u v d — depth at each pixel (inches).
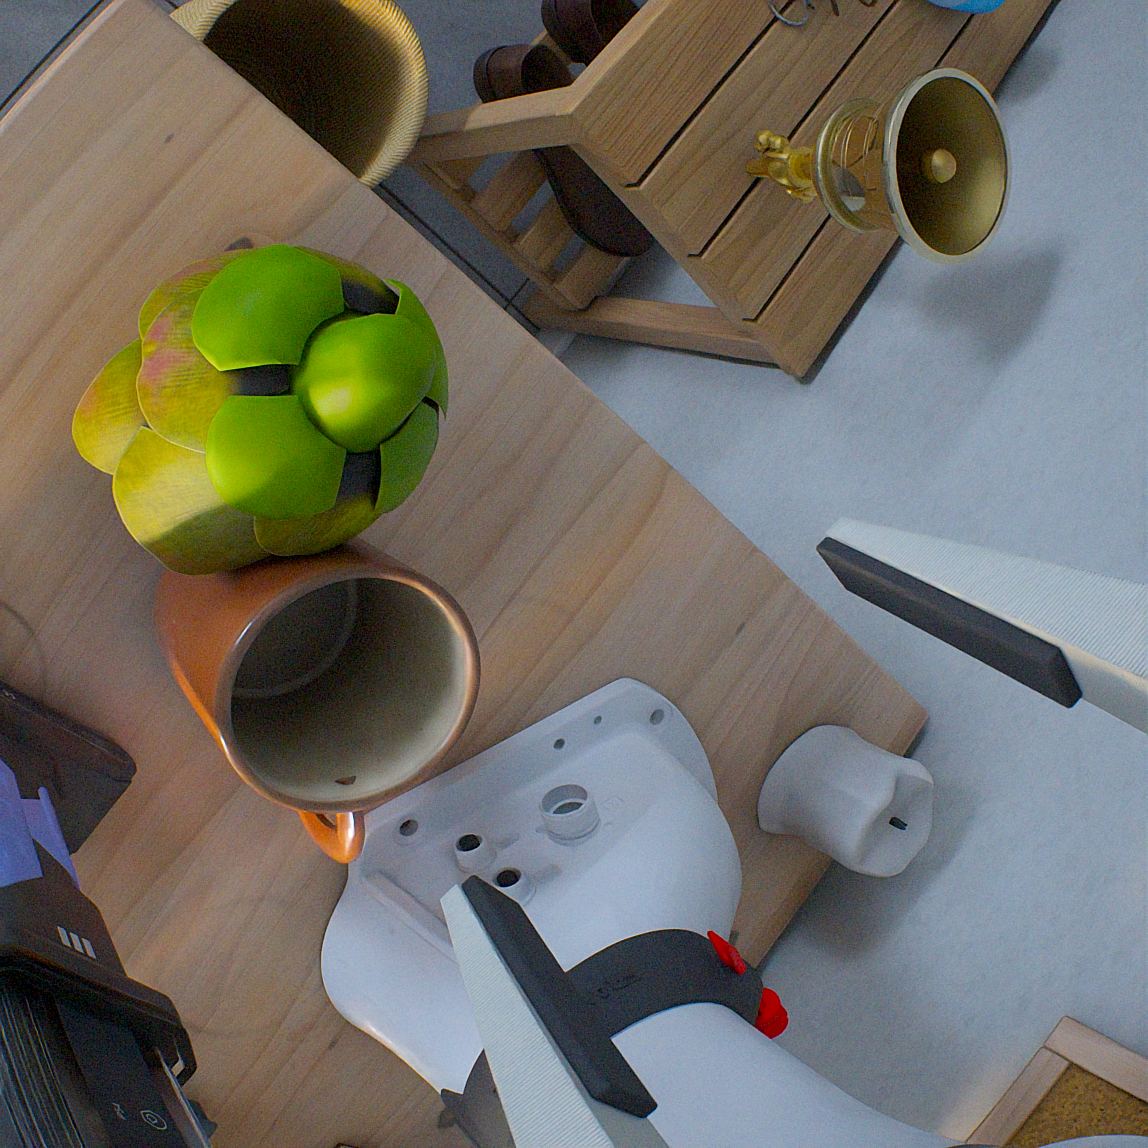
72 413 12.31
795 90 31.94
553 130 30.00
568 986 3.56
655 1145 2.89
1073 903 21.13
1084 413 28.17
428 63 42.37
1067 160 33.96
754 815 22.58
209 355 9.66
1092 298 30.10
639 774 17.66
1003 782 23.99
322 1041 17.45
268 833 15.67
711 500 36.22
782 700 21.93
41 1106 5.33
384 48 32.82
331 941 16.67
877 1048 22.04
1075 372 29.12
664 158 29.90
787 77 31.60
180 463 10.16
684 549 19.02
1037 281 31.97
